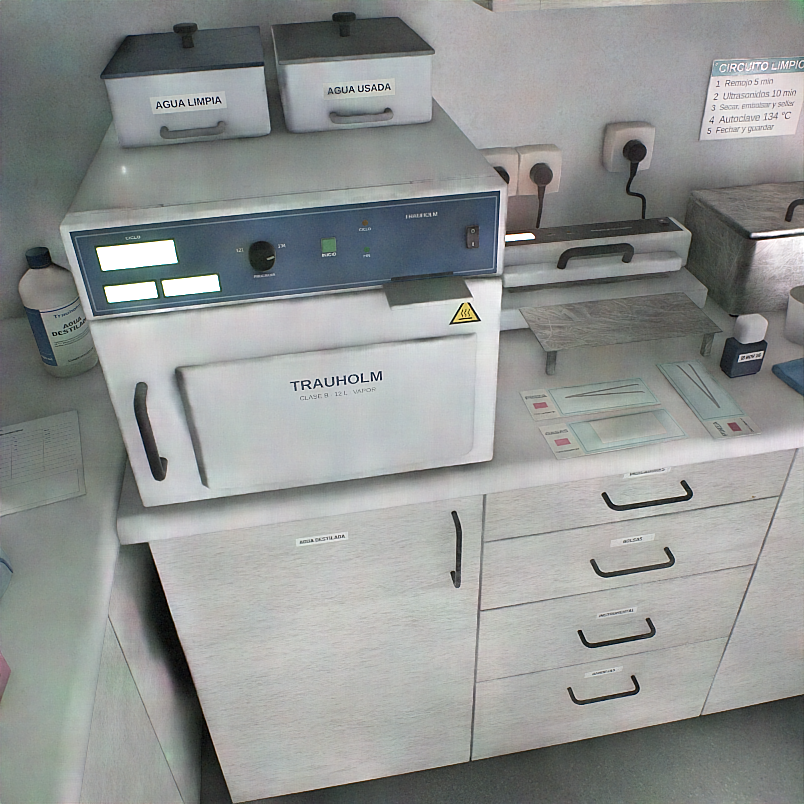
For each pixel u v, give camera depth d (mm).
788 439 1097
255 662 1234
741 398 1159
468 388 935
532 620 1297
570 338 1218
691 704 1559
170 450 923
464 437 977
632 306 1298
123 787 989
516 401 1169
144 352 841
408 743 1452
